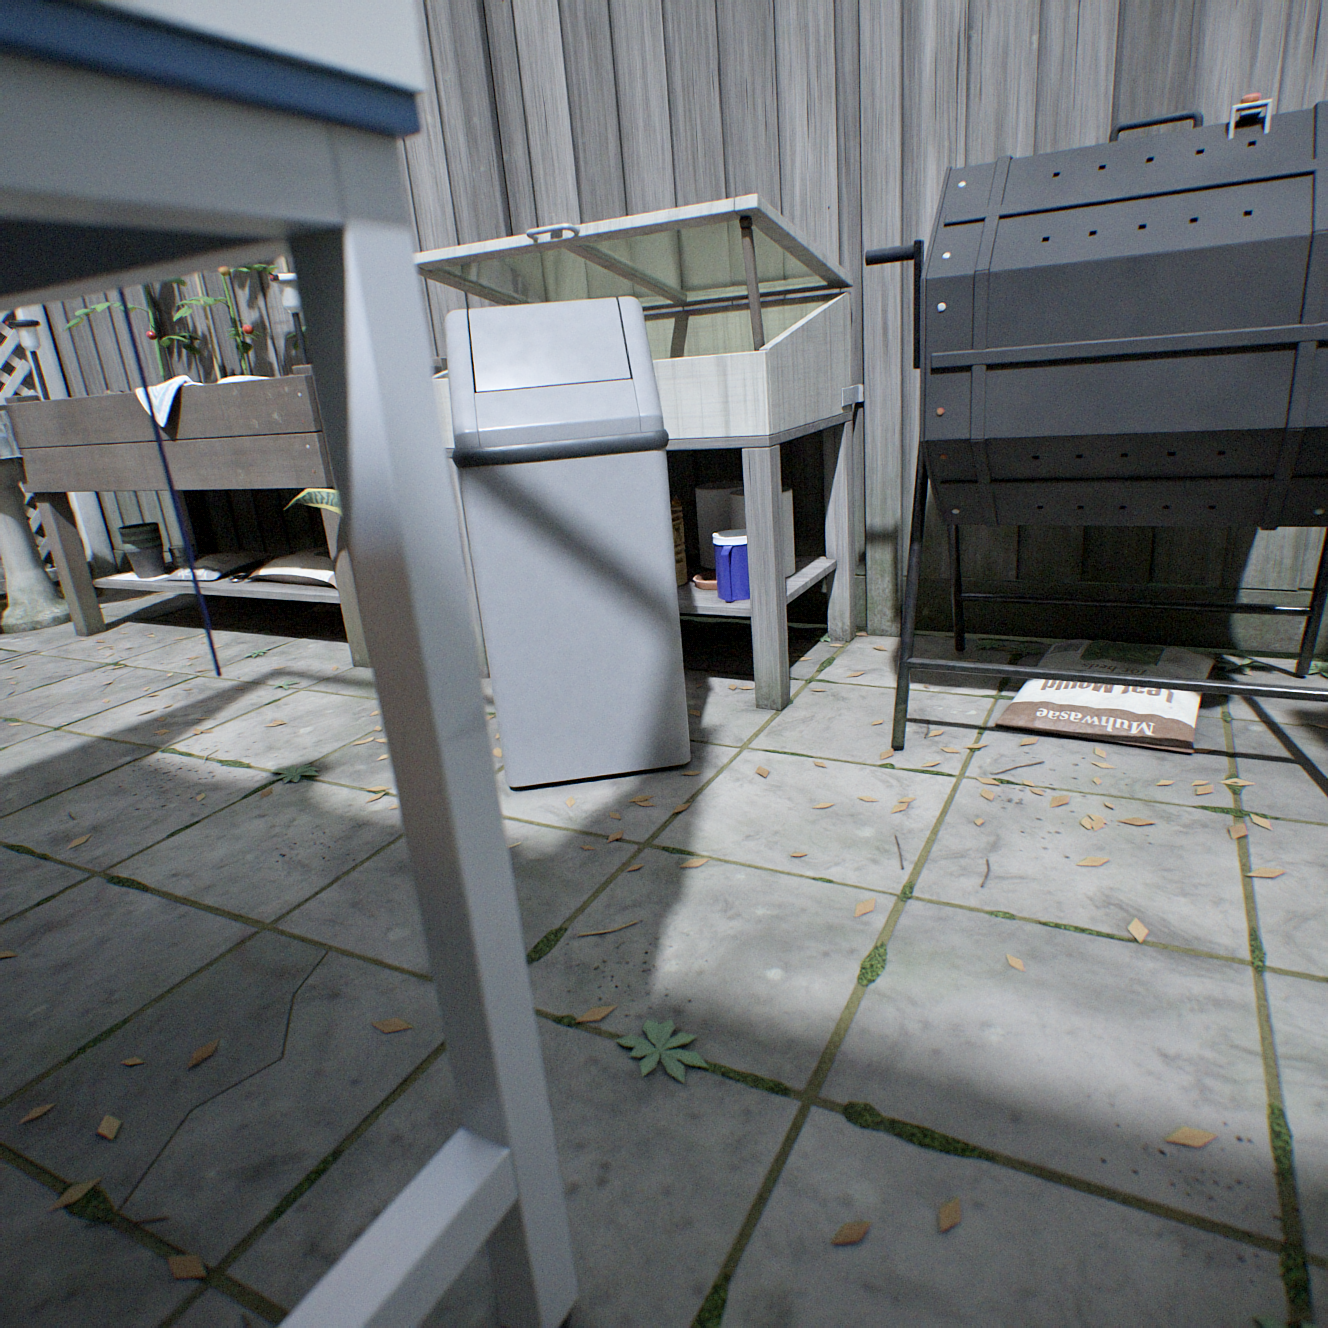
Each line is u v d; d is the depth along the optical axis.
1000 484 1.555
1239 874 1.255
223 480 2.501
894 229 2.068
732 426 1.803
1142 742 1.650
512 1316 0.722
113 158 0.356
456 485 2.177
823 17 2.030
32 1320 0.784
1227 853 1.306
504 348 1.540
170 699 2.391
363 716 2.145
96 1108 1.015
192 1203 0.883
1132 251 1.303
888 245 2.084
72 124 0.343
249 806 1.726
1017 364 1.414
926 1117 0.908
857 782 1.612
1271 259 1.230
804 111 2.113
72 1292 0.805
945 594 2.319
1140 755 1.620
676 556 2.157
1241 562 1.999
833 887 1.307
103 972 1.258
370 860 1.492
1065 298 1.356
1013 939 1.162
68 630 3.240
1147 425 1.359
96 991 1.218
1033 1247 0.771
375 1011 1.131
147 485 2.664
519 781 1.671
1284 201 1.241
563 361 1.536
